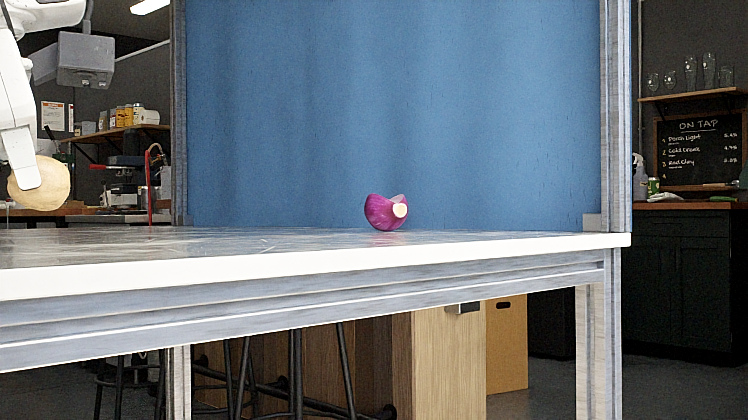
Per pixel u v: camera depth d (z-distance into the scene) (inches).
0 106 21.61
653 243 167.35
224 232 47.25
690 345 161.37
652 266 167.85
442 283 30.66
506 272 33.87
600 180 42.27
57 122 295.65
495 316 136.78
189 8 73.95
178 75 73.59
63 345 19.23
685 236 162.78
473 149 48.96
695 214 160.33
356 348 100.87
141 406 130.26
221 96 70.15
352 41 56.90
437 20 51.01
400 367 94.55
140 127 172.93
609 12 40.64
